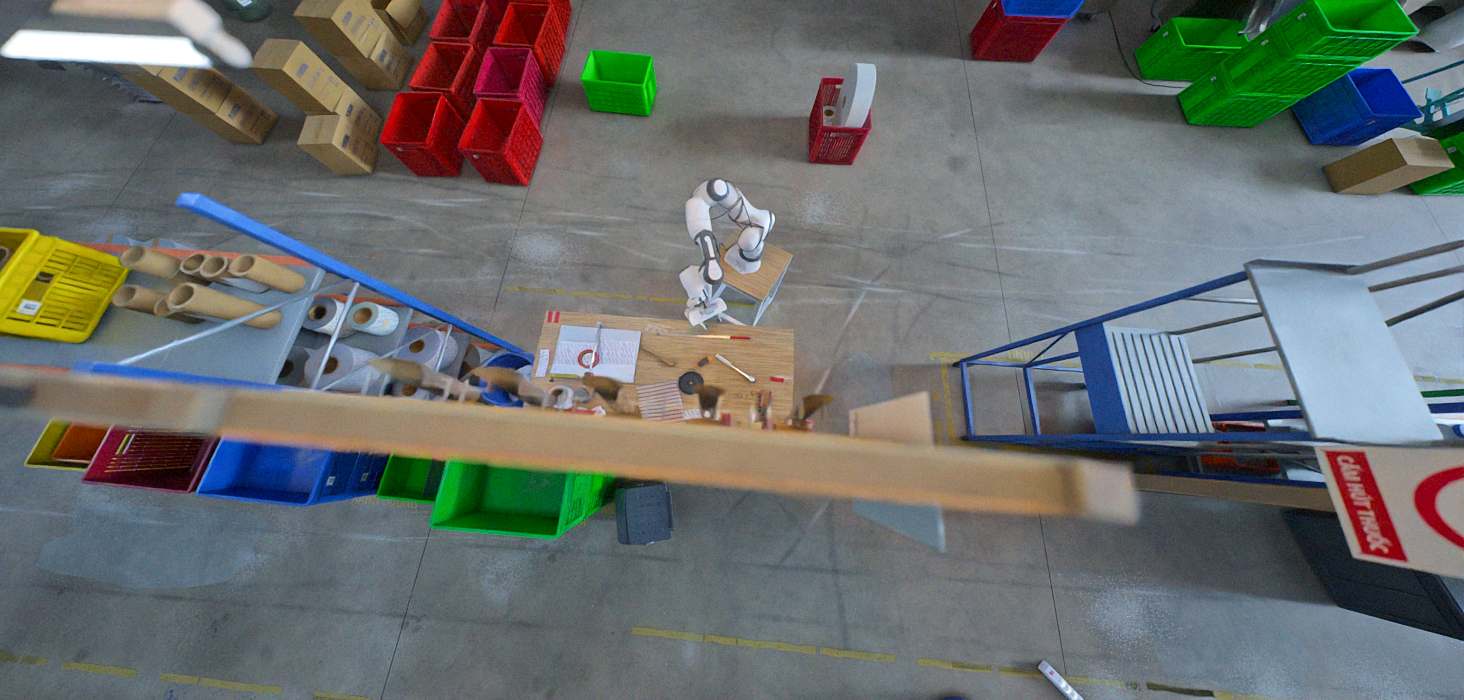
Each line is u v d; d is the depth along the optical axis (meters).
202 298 1.077
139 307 1.216
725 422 1.149
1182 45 3.139
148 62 2.671
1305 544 2.232
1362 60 2.657
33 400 0.402
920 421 0.689
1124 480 0.338
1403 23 2.536
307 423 0.390
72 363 1.237
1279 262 1.110
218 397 0.389
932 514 0.629
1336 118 3.044
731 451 0.374
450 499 1.640
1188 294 1.308
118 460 1.846
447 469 1.607
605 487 2.215
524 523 1.667
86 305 1.249
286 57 2.668
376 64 3.280
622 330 1.834
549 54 3.385
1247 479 2.005
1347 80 2.996
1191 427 1.567
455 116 3.155
